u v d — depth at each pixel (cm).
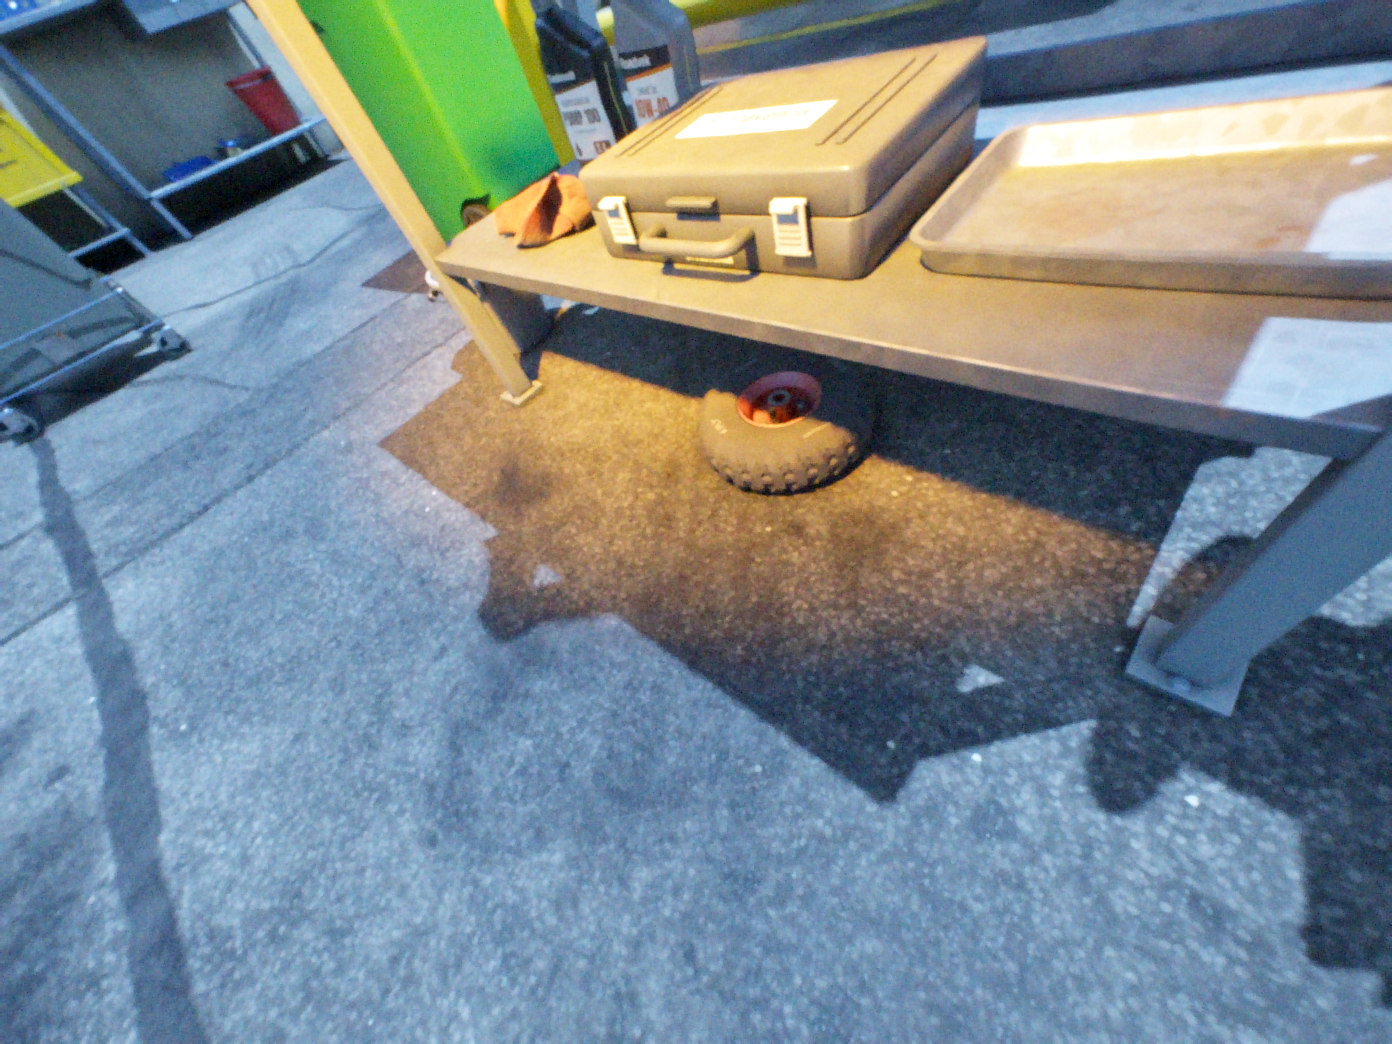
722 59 249.6
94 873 68.0
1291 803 42.8
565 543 81.3
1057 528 61.5
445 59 130.4
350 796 64.6
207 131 345.9
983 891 43.9
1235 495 58.6
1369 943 37.9
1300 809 42.5
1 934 66.4
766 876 48.3
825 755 53.2
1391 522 30.4
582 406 103.0
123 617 100.2
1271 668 48.3
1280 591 36.9
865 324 45.2
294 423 132.3
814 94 55.2
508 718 65.3
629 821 54.3
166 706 82.7
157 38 321.5
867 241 47.1
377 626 81.2
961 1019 40.0
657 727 59.6
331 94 72.1
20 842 74.1
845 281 50.2
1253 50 52.5
